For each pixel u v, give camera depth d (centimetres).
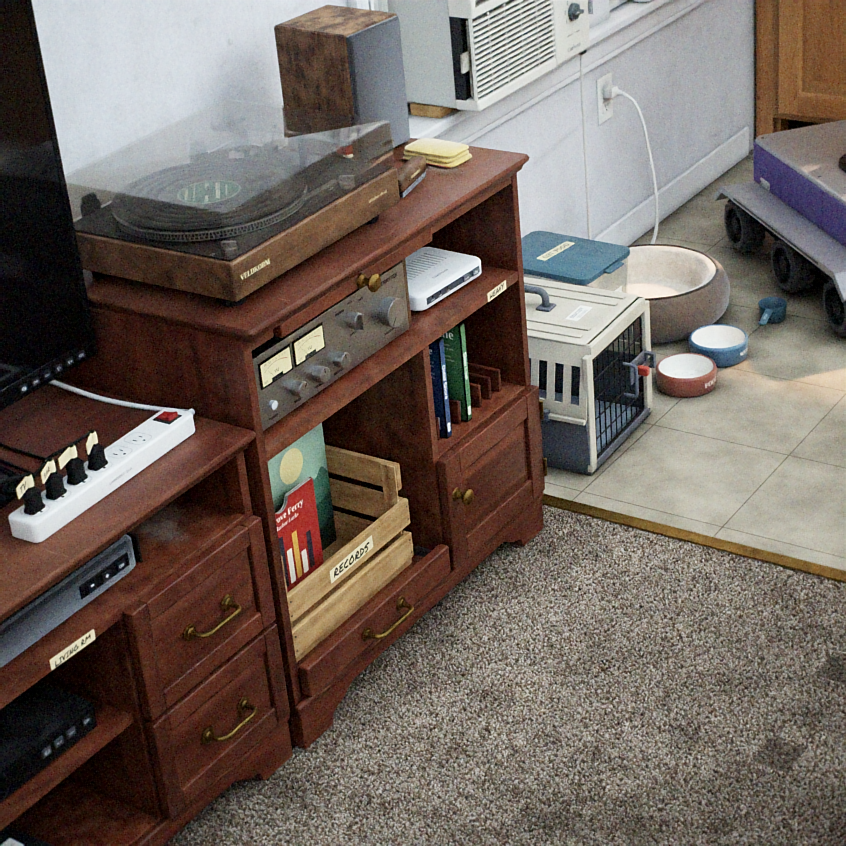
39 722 250.7
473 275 316.2
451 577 320.0
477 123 392.7
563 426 359.6
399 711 300.1
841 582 322.1
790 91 504.1
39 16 283.0
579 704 297.3
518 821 273.7
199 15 313.8
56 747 248.7
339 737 295.5
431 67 373.3
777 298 420.3
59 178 259.6
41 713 252.5
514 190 314.1
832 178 418.9
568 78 421.0
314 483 315.5
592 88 435.1
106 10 294.9
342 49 303.3
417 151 310.8
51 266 261.9
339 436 320.3
